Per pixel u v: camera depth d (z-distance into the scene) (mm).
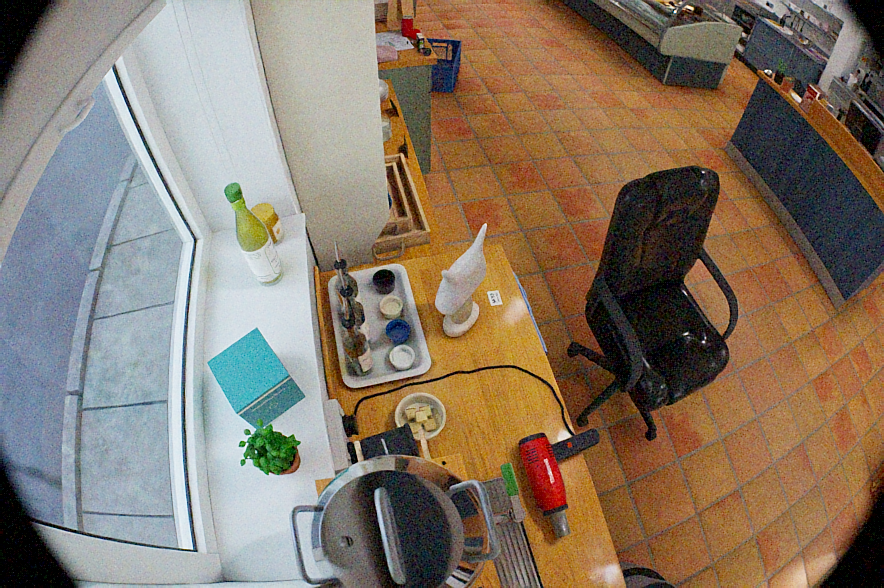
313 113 863
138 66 565
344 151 971
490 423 989
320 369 961
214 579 497
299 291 876
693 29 3278
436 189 2718
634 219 1293
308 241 1185
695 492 1643
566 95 3501
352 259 1298
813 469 1620
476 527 393
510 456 942
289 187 937
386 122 1676
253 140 801
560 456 897
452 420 991
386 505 338
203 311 828
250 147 812
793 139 2424
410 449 772
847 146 1885
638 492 1668
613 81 3759
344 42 746
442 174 2803
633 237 1345
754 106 2735
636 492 1668
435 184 2744
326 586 439
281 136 885
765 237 2638
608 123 3283
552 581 761
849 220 2044
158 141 674
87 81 296
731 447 1762
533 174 2839
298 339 812
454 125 3134
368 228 1207
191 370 711
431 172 2813
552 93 3503
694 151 3172
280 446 586
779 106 2463
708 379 1447
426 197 1508
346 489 368
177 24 530
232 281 883
